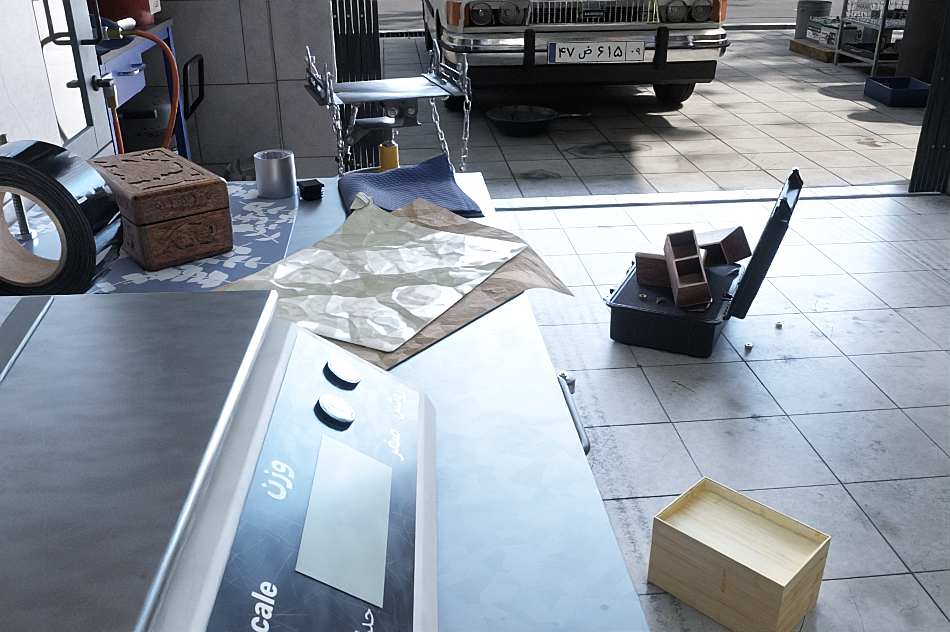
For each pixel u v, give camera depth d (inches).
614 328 97.36
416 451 18.43
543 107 192.40
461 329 26.53
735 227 100.19
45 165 25.80
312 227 35.09
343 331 26.21
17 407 15.22
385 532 15.53
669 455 78.12
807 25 288.94
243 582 12.67
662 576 62.39
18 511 12.58
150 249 30.46
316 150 128.46
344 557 14.36
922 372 91.32
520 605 16.05
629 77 186.04
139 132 108.41
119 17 91.76
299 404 17.35
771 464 76.68
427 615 14.60
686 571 60.50
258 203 37.89
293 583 13.23
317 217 36.22
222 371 16.35
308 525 14.50
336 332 26.13
